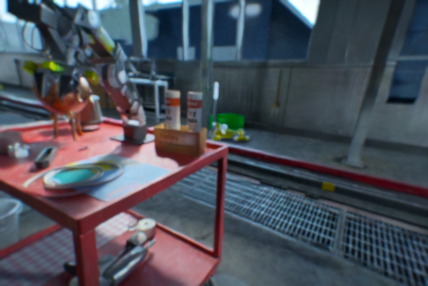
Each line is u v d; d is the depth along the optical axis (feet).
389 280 4.361
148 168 2.466
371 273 4.470
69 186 2.018
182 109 18.367
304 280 4.197
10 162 2.527
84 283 1.645
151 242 3.682
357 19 11.515
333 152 11.200
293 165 8.810
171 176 2.172
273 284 4.074
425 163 10.316
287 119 14.204
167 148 3.022
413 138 11.485
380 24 11.151
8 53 30.374
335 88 12.561
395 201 6.394
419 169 9.613
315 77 12.917
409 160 10.589
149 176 2.282
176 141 2.948
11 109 17.116
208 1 11.481
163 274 3.366
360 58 11.766
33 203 1.768
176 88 18.177
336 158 10.395
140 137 3.404
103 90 20.388
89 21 2.184
